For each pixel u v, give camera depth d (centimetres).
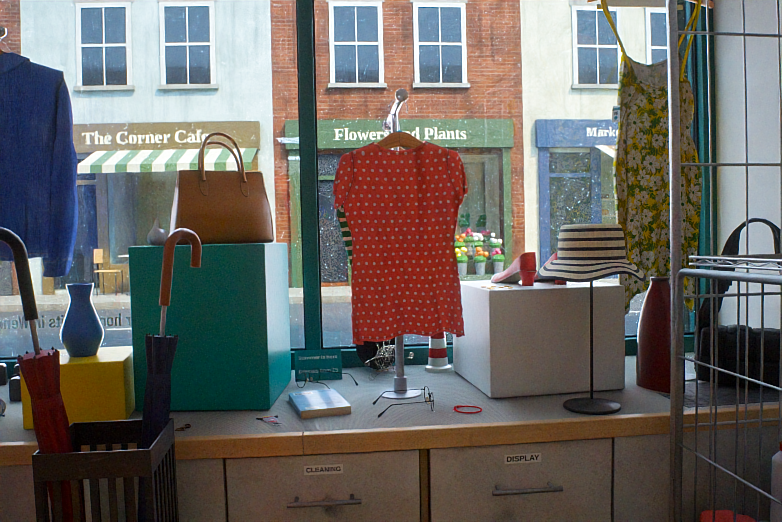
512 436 145.4
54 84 180.7
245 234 178.0
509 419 150.2
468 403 166.1
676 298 138.1
